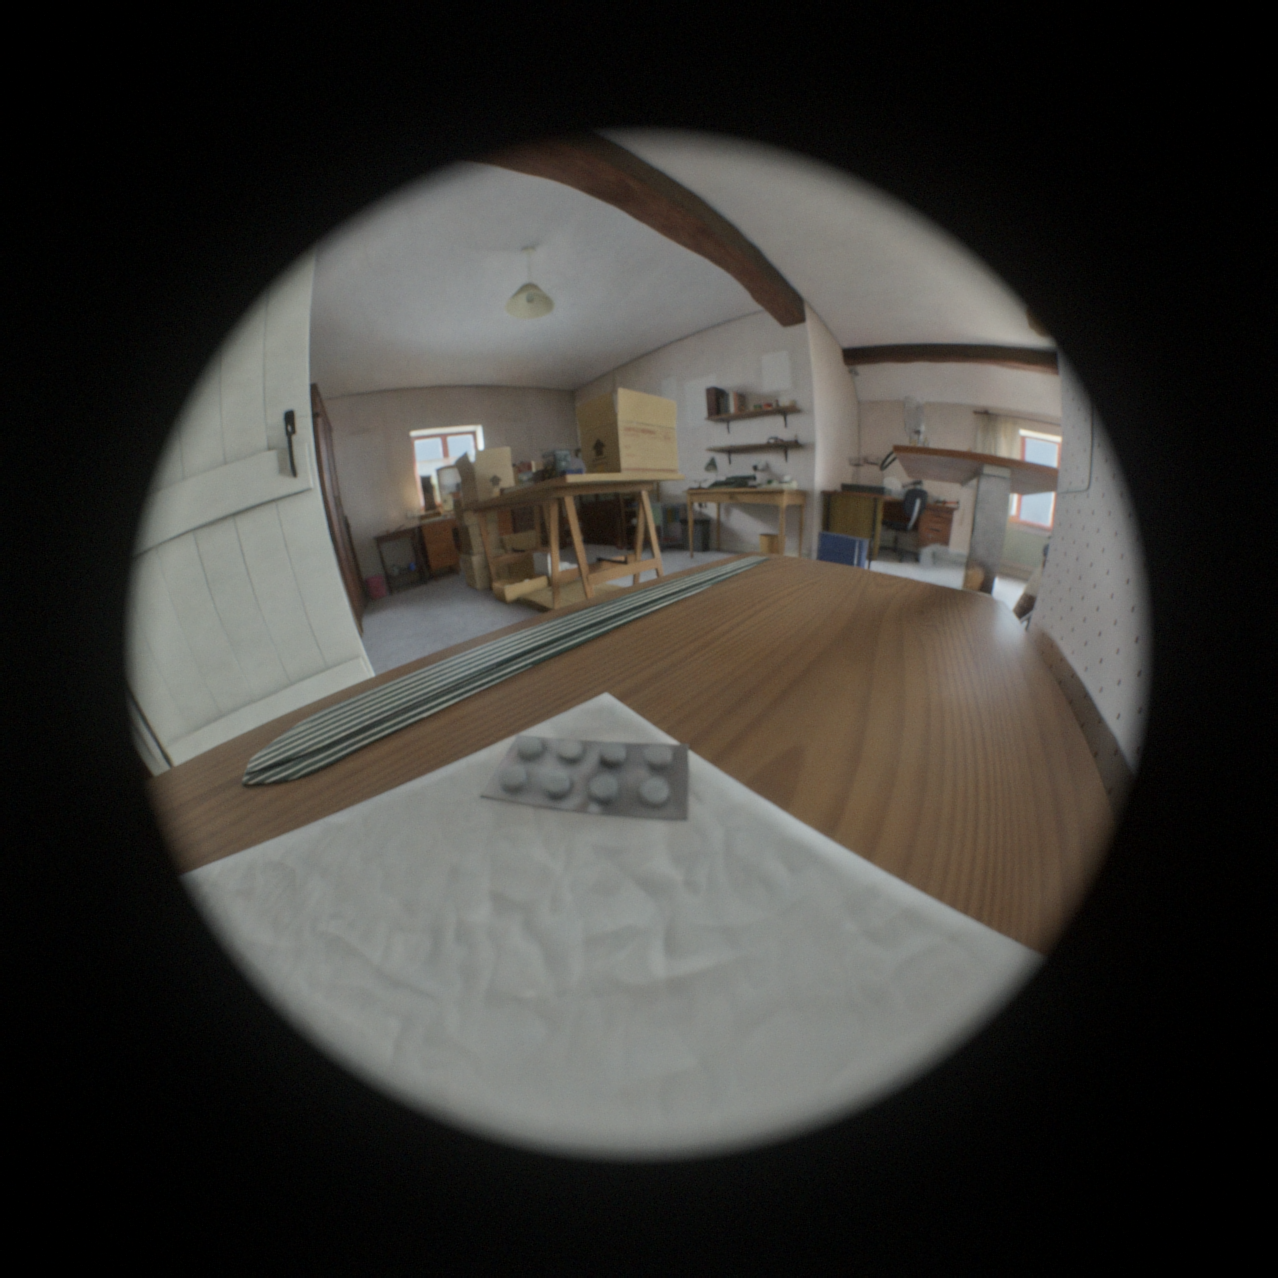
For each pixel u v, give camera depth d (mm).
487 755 153
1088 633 147
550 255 1315
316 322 1073
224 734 469
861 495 2437
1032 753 98
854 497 2523
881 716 153
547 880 94
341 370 1858
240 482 401
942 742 126
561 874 96
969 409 2239
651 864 99
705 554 3473
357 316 1260
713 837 106
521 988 60
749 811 115
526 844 107
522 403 3971
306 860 83
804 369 2164
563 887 92
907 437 3013
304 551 598
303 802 111
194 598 378
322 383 1895
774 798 119
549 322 2266
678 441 3493
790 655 227
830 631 259
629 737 162
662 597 368
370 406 2635
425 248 915
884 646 226
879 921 65
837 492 2599
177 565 322
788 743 147
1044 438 1706
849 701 170
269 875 69
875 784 115
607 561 1775
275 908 58
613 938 75
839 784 119
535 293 1430
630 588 419
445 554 3544
